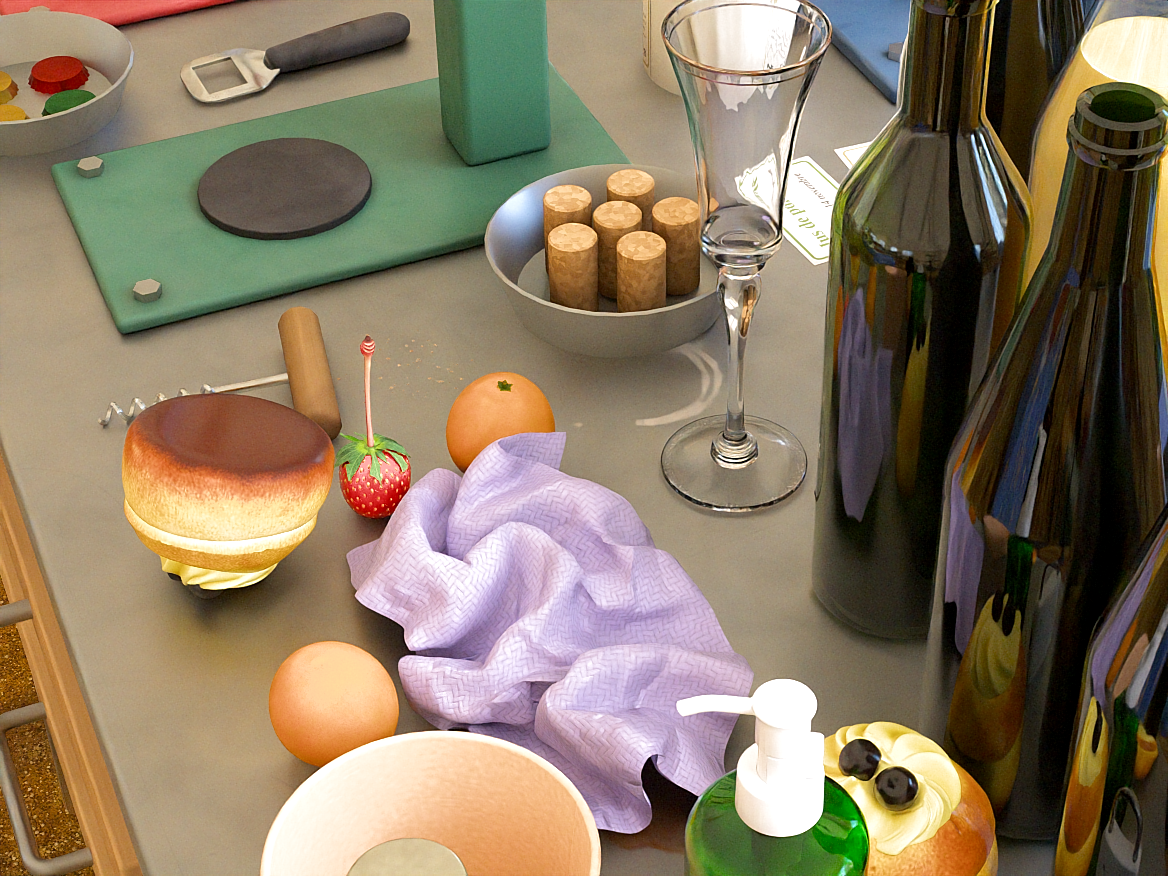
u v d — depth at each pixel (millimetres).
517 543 922
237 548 926
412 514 927
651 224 1135
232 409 966
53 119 1224
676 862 852
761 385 1074
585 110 1253
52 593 978
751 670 880
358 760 800
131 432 935
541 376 1083
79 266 1162
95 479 1031
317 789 791
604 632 918
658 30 1266
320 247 1155
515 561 923
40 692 1537
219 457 921
